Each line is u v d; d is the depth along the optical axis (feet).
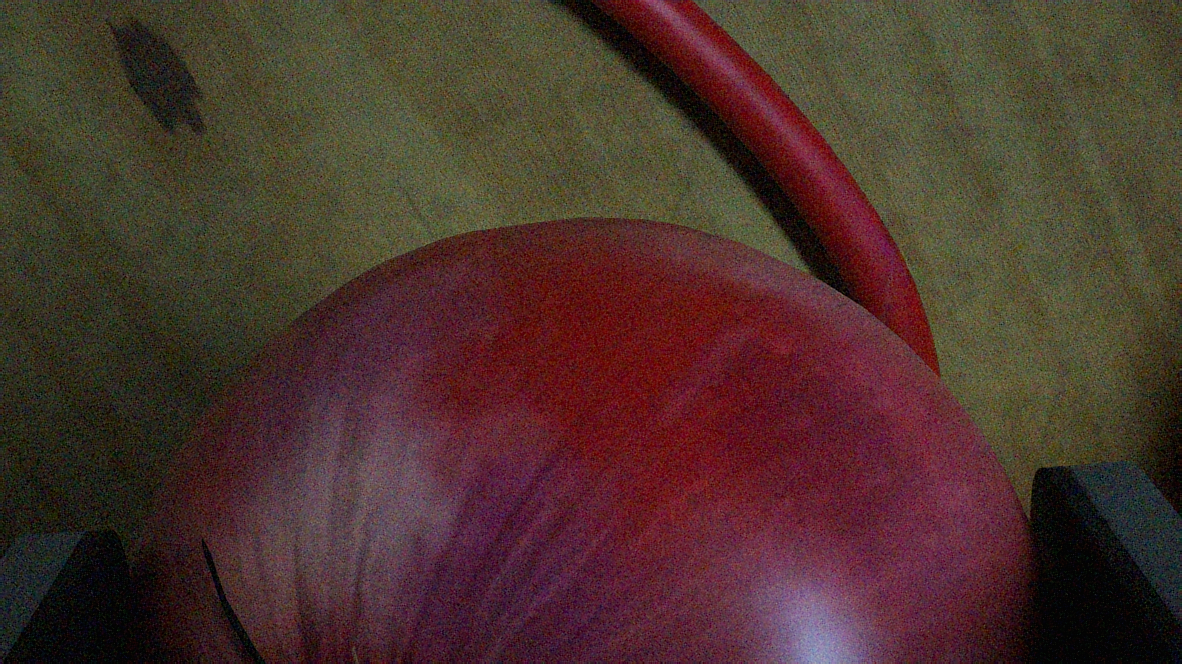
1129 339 0.788
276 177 0.737
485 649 0.401
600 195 0.749
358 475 0.424
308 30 0.718
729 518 0.398
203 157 0.732
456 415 0.418
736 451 0.403
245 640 0.429
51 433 0.766
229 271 0.749
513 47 0.727
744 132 0.721
